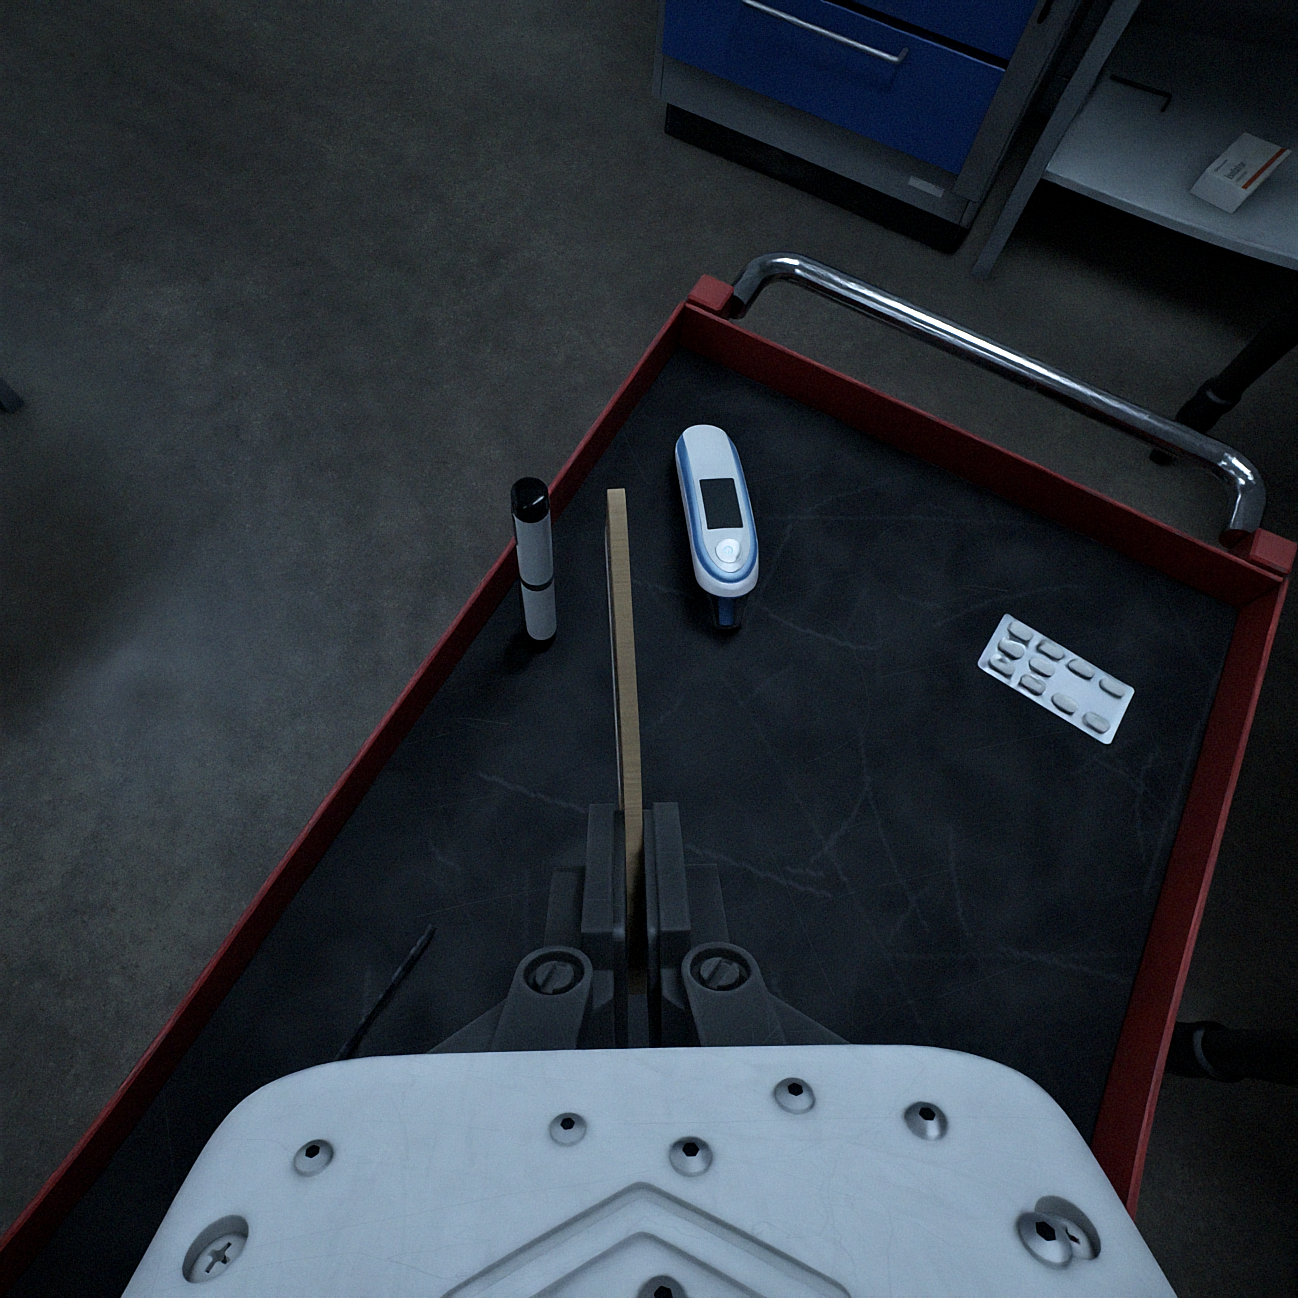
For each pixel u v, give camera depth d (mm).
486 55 2047
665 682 554
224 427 1587
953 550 606
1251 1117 1231
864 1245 84
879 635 576
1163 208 1644
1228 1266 1165
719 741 540
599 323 1736
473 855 504
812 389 633
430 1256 83
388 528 1523
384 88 1980
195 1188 92
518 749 531
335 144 1898
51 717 1354
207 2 2048
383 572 1488
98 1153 420
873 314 655
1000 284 1844
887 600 587
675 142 1962
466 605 523
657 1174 90
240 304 1704
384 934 484
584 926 144
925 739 549
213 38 2005
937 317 643
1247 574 573
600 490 609
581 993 134
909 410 604
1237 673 560
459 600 1476
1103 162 1687
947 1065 103
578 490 608
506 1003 132
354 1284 82
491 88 2001
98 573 1457
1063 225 1930
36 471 1528
